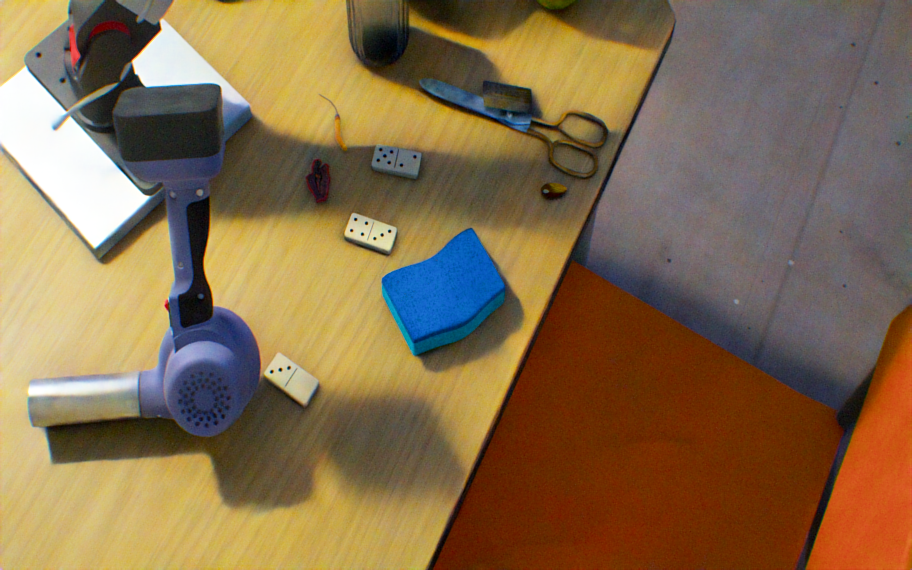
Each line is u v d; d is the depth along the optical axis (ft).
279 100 4.142
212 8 4.313
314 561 3.437
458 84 4.185
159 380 3.502
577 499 4.568
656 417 4.724
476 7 4.337
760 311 6.651
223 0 4.330
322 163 4.007
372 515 3.500
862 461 3.802
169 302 3.357
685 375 4.807
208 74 4.115
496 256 3.887
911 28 7.548
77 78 3.743
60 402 3.489
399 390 3.674
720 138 7.155
